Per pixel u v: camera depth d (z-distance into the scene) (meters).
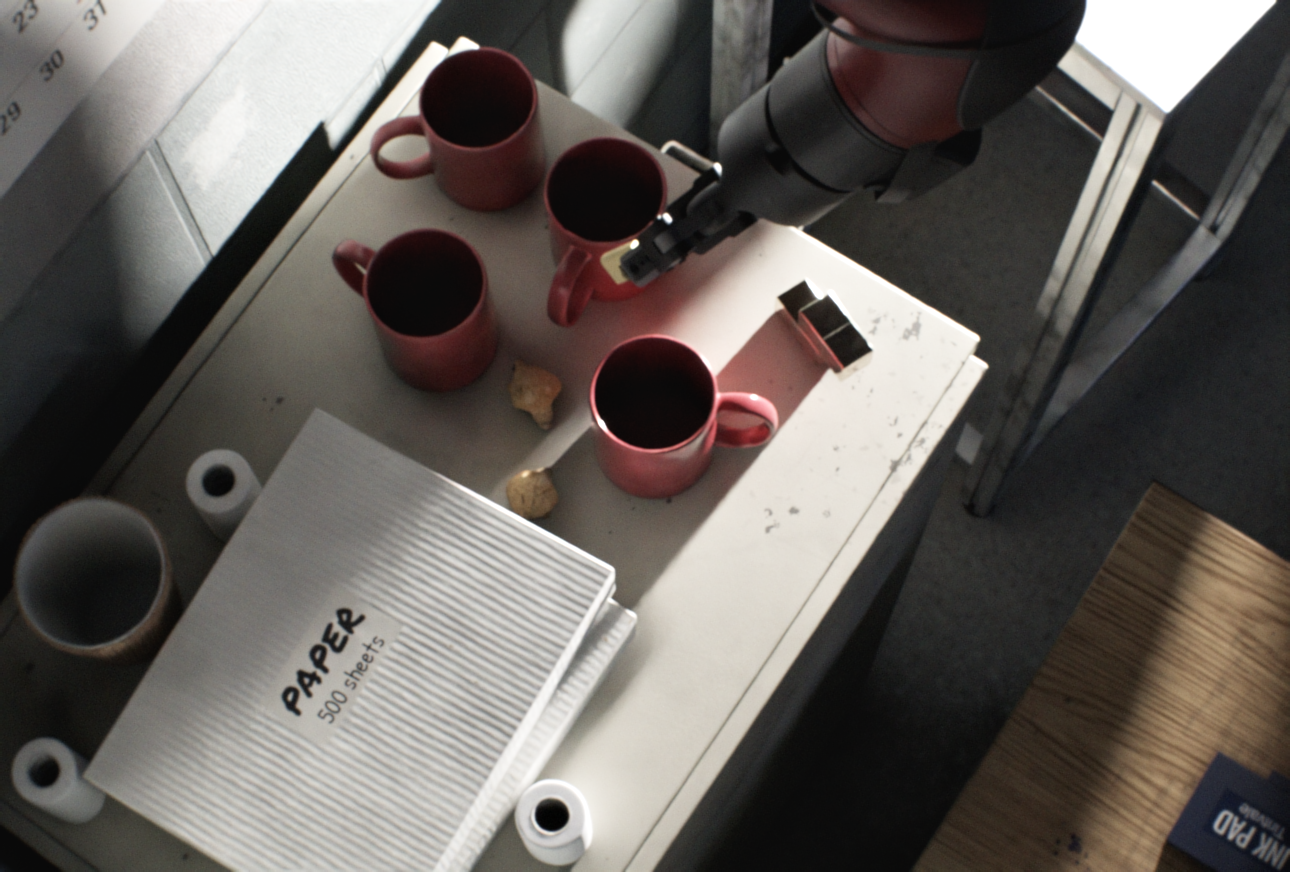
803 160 1.089
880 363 1.457
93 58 1.188
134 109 1.275
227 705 1.280
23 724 1.377
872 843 2.384
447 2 1.616
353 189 1.502
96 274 1.352
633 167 1.436
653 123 2.303
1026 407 2.132
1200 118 2.679
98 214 1.309
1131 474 2.524
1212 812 1.633
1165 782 1.657
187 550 1.416
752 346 1.462
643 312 1.470
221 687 1.284
